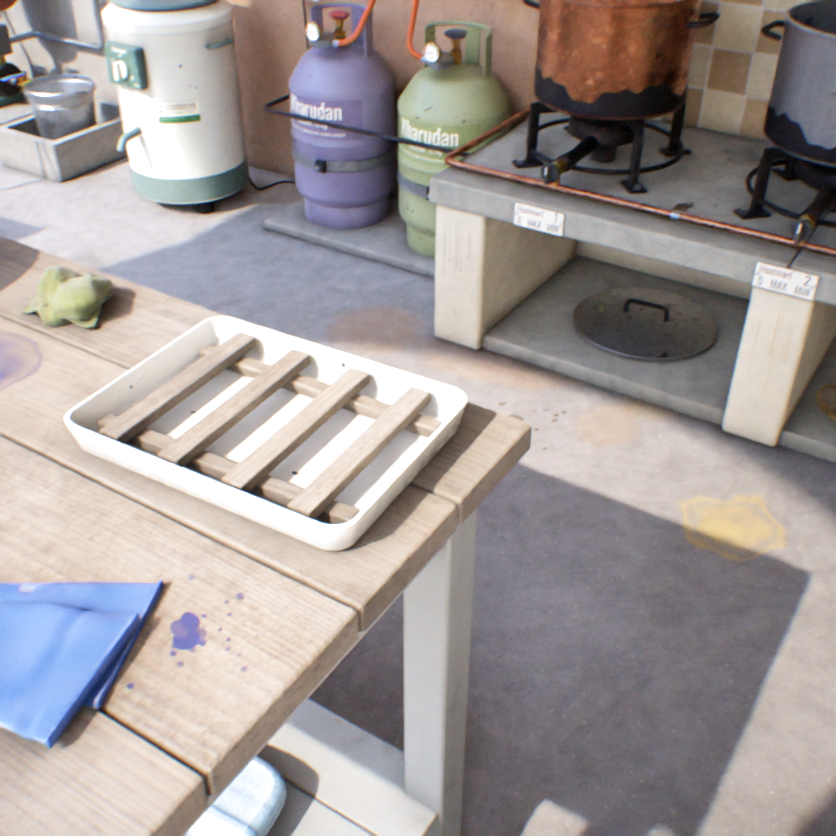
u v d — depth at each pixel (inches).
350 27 113.48
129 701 25.61
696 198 82.51
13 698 24.92
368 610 28.77
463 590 39.15
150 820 22.83
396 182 120.88
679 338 91.37
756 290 75.24
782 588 68.24
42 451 34.52
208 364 36.84
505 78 105.91
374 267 108.36
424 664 41.02
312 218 114.87
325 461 33.61
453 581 37.88
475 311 91.36
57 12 138.86
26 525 31.21
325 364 37.70
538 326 94.69
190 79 109.63
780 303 74.68
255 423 35.43
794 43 72.29
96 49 135.95
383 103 106.70
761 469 79.12
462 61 107.72
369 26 104.07
